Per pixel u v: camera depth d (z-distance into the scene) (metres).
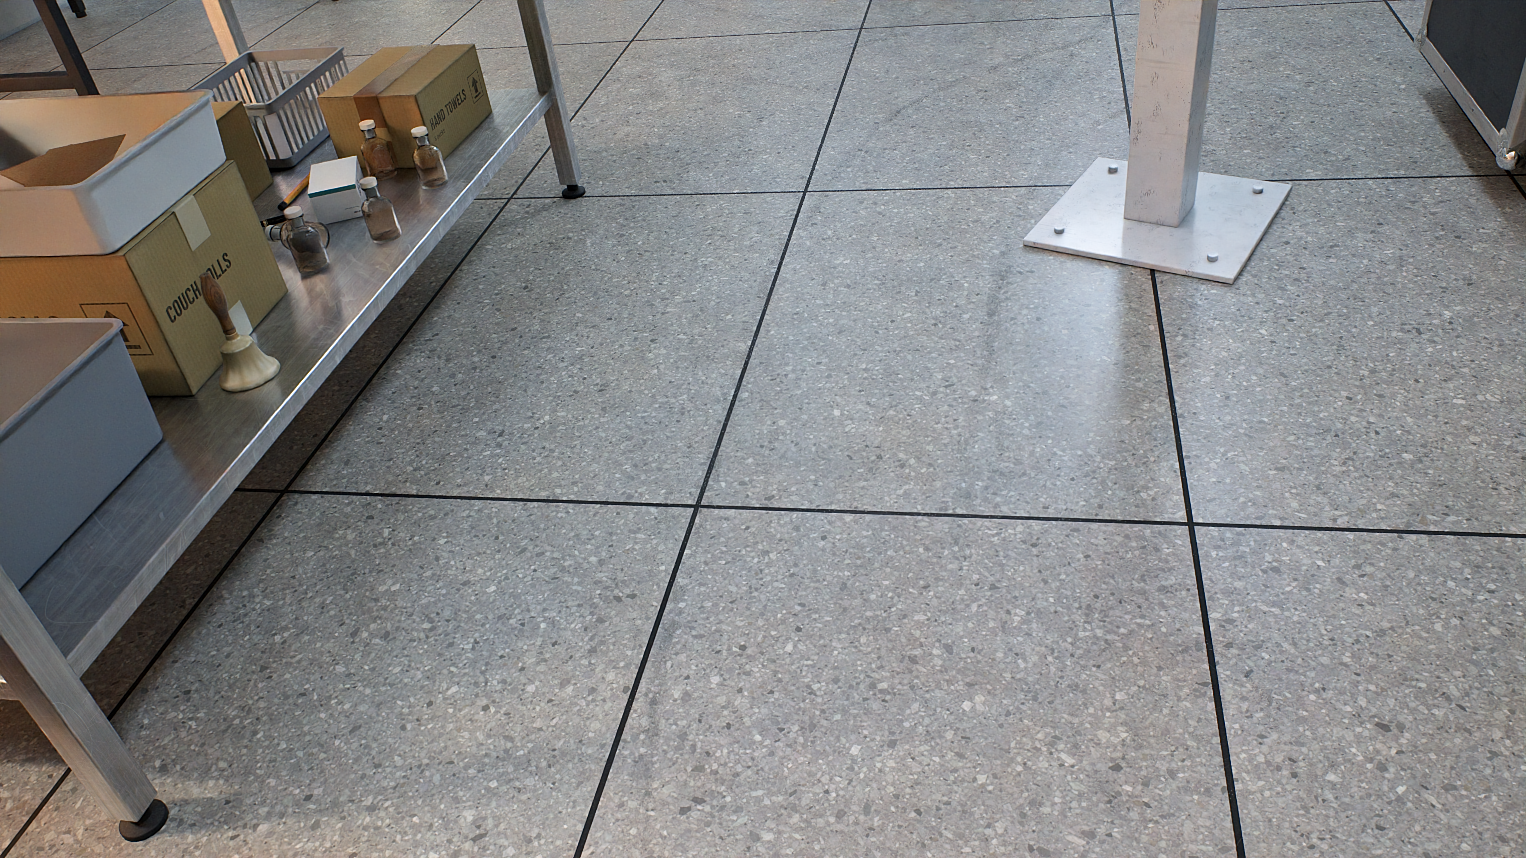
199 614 1.600
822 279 2.136
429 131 2.111
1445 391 1.676
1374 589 1.395
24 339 1.475
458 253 2.391
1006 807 1.216
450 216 1.998
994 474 1.644
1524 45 1.945
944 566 1.509
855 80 2.906
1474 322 1.801
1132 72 2.745
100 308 1.526
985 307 1.996
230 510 1.781
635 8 3.598
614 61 3.228
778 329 2.016
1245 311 1.896
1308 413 1.672
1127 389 1.766
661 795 1.277
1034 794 1.225
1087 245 2.096
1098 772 1.237
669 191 2.513
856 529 1.585
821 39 3.177
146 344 1.552
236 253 1.686
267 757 1.384
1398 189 2.158
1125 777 1.229
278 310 1.769
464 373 2.019
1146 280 2.006
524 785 1.309
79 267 1.489
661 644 1.457
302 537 1.708
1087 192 2.259
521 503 1.713
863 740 1.305
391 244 1.907
